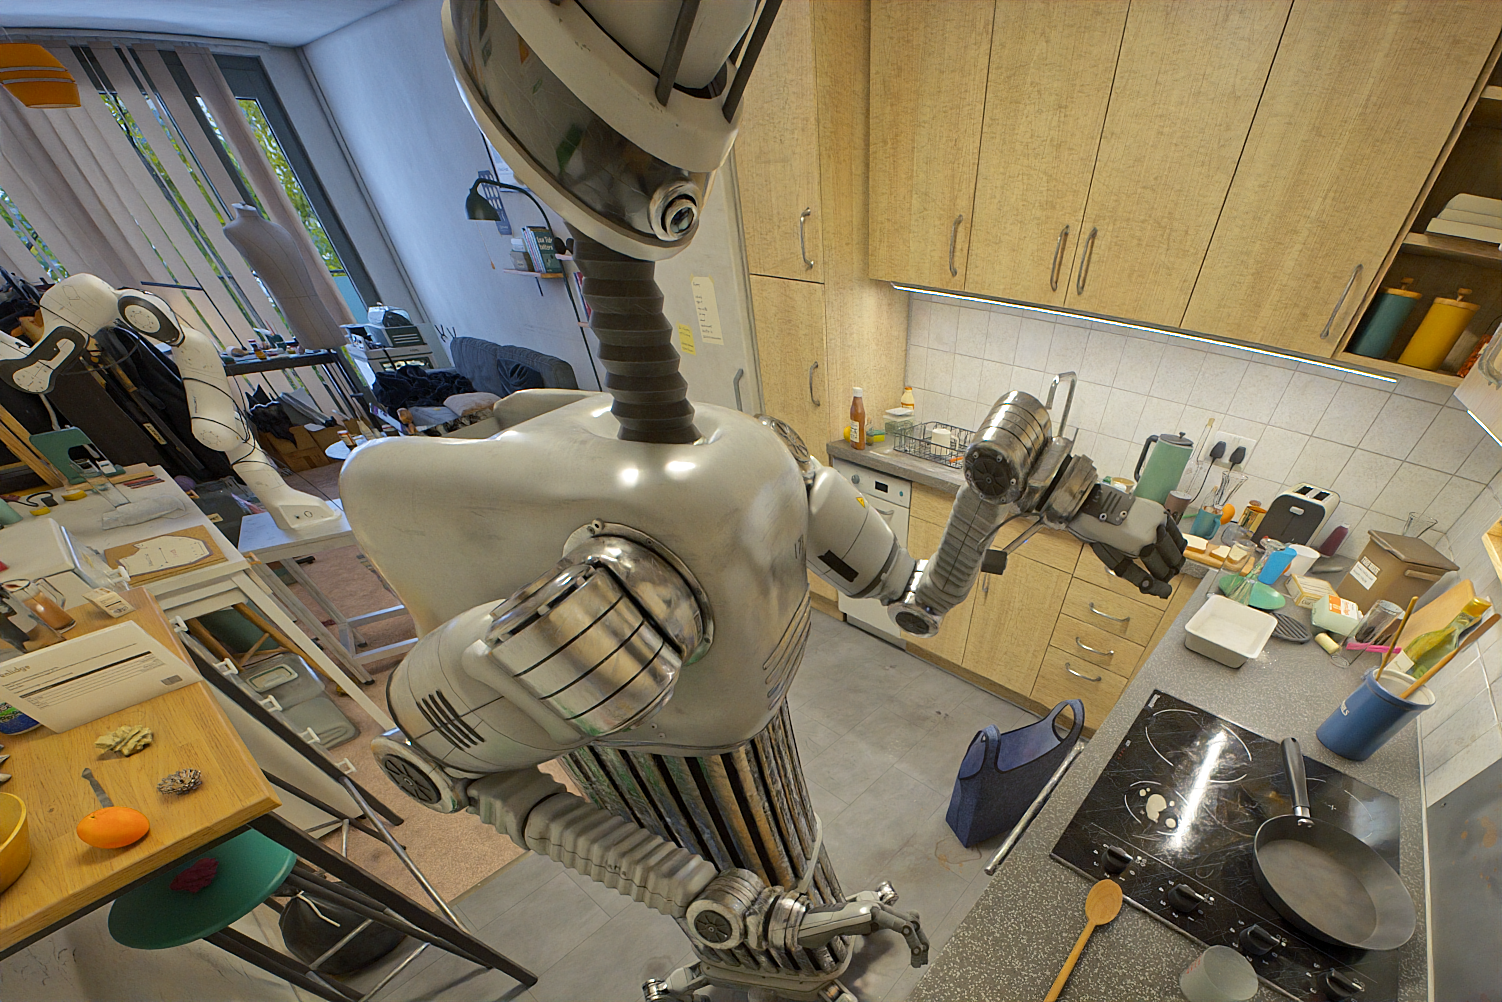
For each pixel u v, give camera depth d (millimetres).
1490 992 549
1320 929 625
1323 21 903
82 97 2497
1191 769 868
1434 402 1332
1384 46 879
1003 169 1361
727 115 250
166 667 815
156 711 800
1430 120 906
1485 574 1102
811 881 937
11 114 2340
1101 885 689
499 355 3383
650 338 337
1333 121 983
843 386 1962
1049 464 419
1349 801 847
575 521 335
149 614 980
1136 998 599
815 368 1871
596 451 339
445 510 338
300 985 1012
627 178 251
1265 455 1639
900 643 2643
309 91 3186
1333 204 1060
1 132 2347
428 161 3041
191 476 2330
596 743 516
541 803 467
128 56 2529
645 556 335
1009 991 594
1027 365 1893
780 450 460
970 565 574
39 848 620
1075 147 1249
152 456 2203
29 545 1006
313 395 3975
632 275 312
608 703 314
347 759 1761
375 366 3752
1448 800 809
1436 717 984
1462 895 669
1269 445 1617
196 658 1139
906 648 2629
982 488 449
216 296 3328
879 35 1314
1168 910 677
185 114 2813
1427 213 1128
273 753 1424
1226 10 965
